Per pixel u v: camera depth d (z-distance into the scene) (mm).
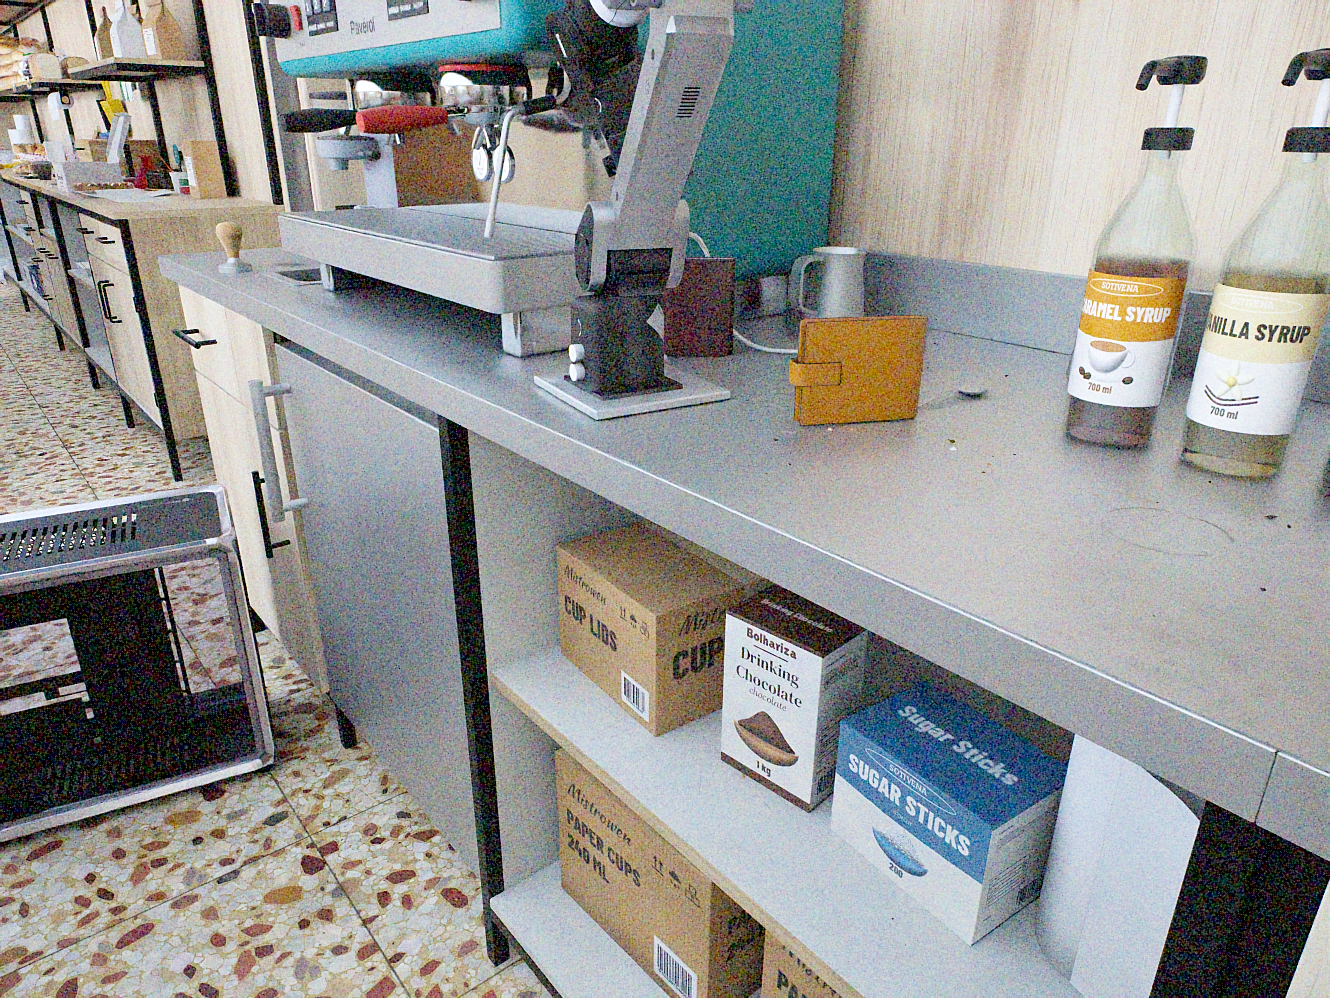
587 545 1129
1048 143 1037
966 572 536
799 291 1152
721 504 633
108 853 1529
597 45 833
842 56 1223
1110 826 669
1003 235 1105
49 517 1614
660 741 1021
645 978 1155
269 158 3016
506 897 1275
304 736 1824
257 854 1528
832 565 561
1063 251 1053
